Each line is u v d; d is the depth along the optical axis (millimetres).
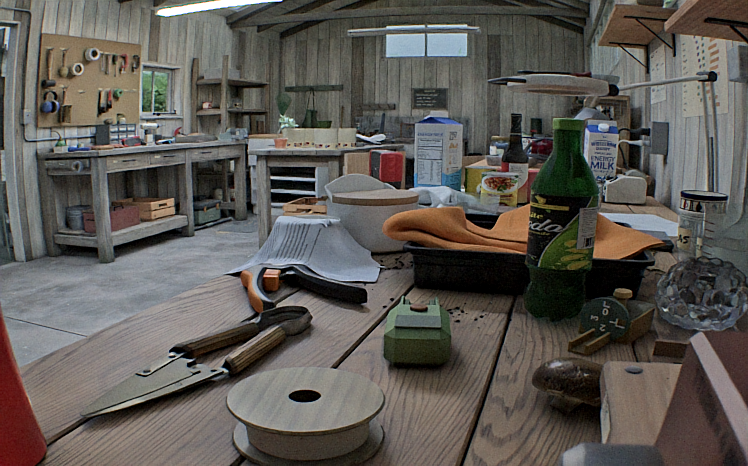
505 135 6279
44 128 3449
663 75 1518
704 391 112
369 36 6365
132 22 4081
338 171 3328
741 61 734
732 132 895
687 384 127
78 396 351
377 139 4093
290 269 665
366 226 804
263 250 765
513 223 775
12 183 3270
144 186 4659
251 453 294
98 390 364
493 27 5963
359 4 6259
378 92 6528
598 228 754
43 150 3437
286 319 539
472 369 427
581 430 324
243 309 565
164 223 4026
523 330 511
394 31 5075
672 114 1429
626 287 586
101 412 320
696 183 1172
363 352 461
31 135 3342
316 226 750
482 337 496
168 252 3809
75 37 3490
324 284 605
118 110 4147
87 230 3572
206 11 5049
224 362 413
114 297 2741
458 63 6190
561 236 497
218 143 4557
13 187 3276
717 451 91
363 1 6236
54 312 2451
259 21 5415
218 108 5544
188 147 4161
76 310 2503
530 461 291
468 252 609
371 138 4087
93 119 3890
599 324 477
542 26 5811
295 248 738
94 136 3949
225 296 608
